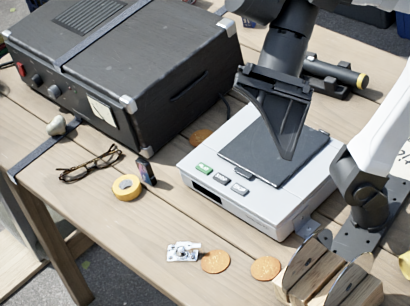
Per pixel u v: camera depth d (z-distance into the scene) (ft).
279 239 4.406
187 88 5.118
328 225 4.466
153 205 4.879
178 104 5.150
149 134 5.071
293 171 4.532
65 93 5.467
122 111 4.907
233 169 4.647
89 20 5.607
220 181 4.615
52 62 5.366
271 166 4.595
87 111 5.364
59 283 7.836
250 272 4.353
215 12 6.207
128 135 5.081
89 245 7.306
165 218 4.780
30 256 8.101
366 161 3.973
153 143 5.129
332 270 4.038
